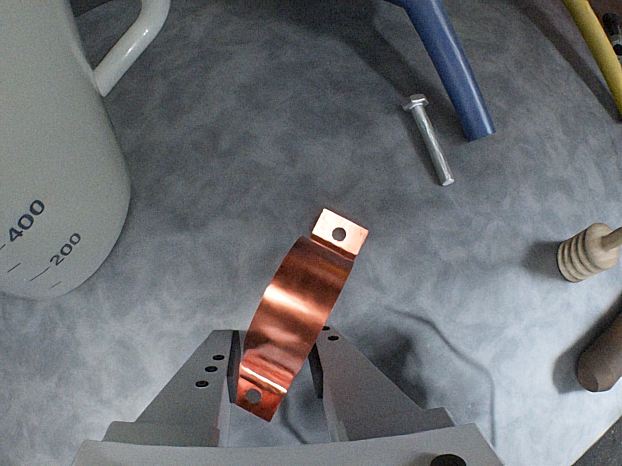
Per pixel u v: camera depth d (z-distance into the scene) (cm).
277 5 21.2
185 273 16.4
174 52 19.7
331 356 12.8
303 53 20.1
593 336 16.7
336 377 11.5
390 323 16.4
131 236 16.7
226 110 18.8
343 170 18.2
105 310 15.7
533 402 15.7
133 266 16.3
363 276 16.9
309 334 12.4
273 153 18.2
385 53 20.5
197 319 15.9
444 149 19.0
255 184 17.7
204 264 16.6
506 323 16.7
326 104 19.2
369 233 17.4
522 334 16.6
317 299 12.6
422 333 16.3
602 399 15.8
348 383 11.1
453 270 17.2
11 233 9.6
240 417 14.9
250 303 16.2
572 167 19.4
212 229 17.0
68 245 12.7
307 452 6.9
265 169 18.0
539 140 19.7
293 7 21.2
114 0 20.9
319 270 13.0
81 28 20.1
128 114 18.4
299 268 12.9
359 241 17.0
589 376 14.9
